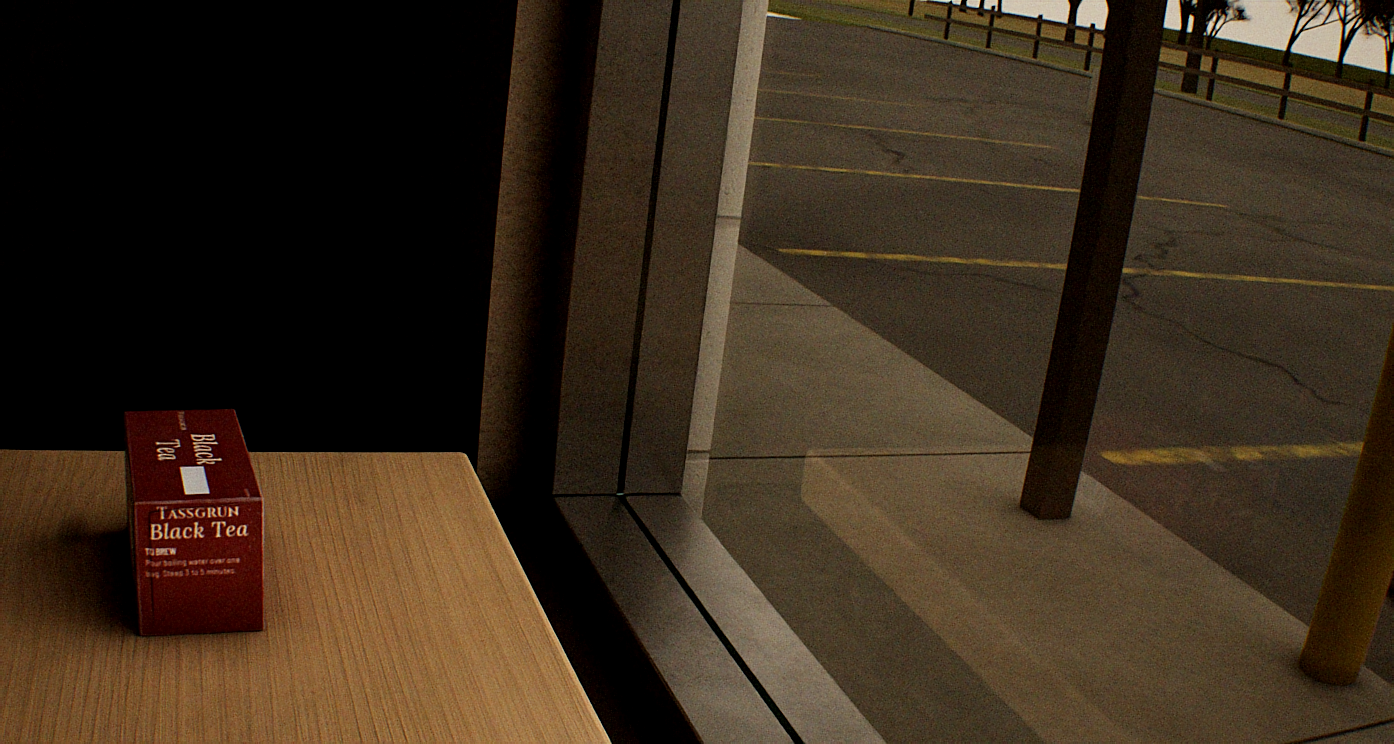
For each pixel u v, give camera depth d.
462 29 1.203
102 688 0.614
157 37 2.358
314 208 2.561
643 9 0.974
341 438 2.134
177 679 0.635
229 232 2.520
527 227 1.051
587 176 1.001
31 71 2.296
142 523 0.649
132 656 0.647
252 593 0.685
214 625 0.681
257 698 0.631
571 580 1.009
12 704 0.585
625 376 1.062
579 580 0.995
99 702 0.602
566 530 1.030
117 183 2.418
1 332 2.426
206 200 2.486
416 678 0.673
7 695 0.591
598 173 1.003
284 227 2.553
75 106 2.346
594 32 0.976
